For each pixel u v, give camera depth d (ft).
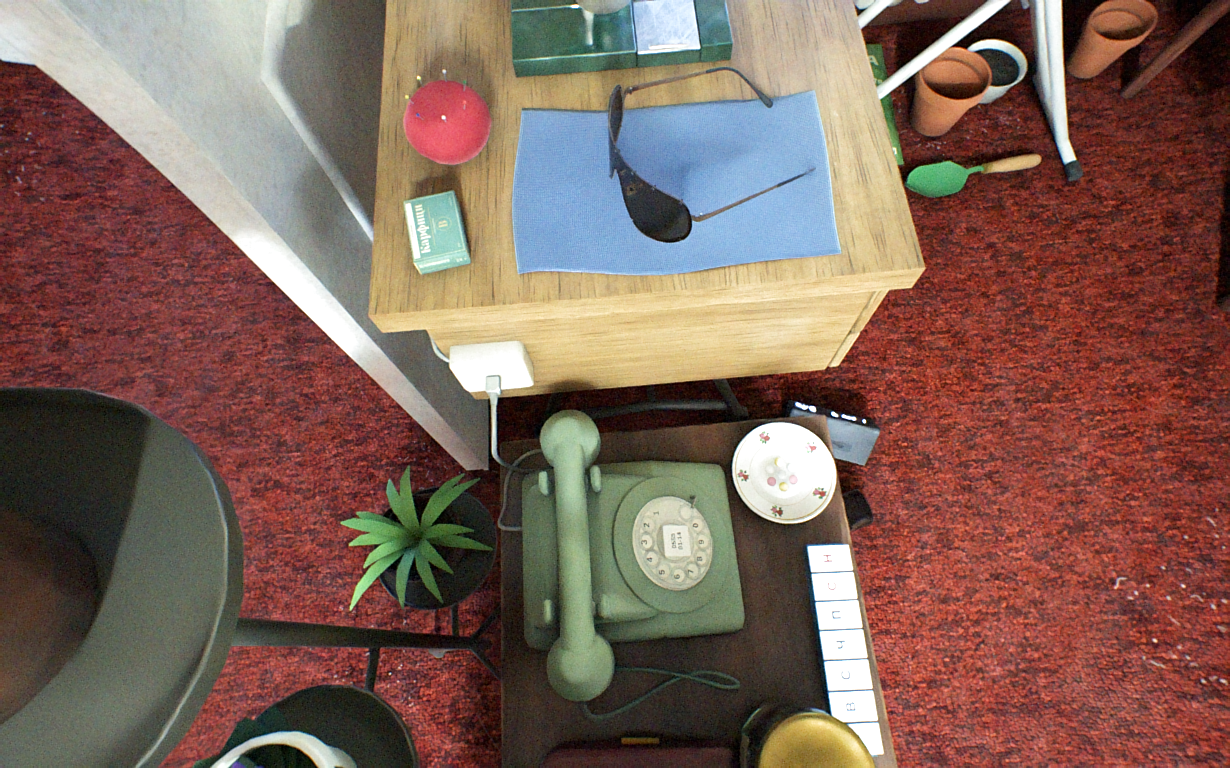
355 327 2.236
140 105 1.359
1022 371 4.174
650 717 1.984
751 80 1.833
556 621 1.830
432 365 3.018
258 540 3.898
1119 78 4.968
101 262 4.594
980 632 3.637
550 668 1.723
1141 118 4.836
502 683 2.028
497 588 3.770
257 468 4.053
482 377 1.866
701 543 2.031
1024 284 4.392
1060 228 4.538
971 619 3.661
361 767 1.634
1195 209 4.557
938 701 3.521
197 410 4.196
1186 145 4.739
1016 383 4.147
